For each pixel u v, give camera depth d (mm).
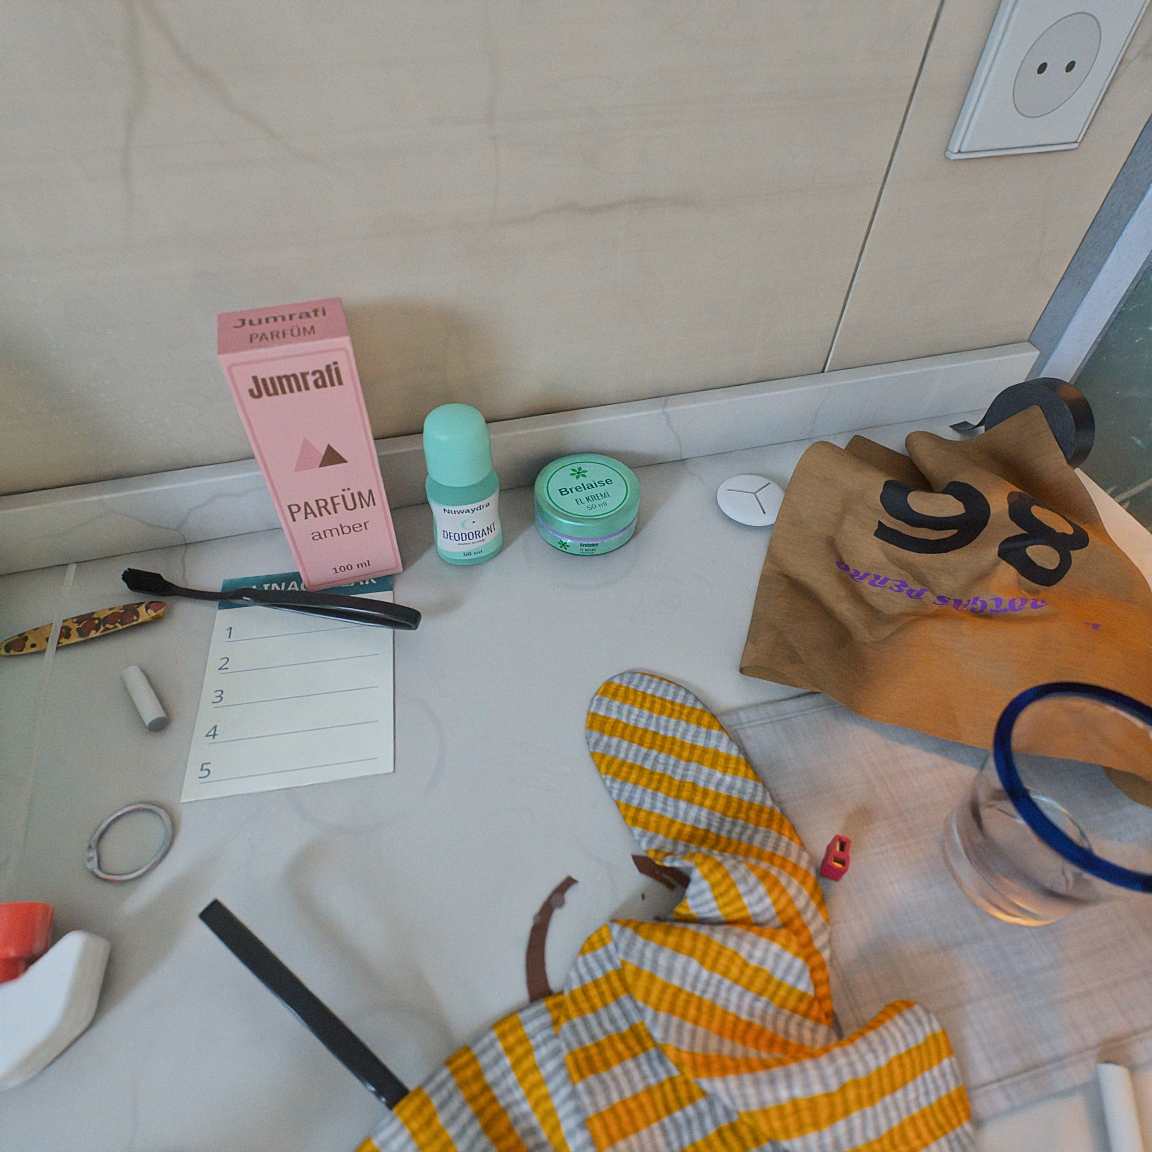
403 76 337
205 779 371
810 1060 269
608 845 355
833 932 328
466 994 311
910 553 467
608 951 315
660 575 471
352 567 448
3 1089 282
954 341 557
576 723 398
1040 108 425
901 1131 269
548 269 426
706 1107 280
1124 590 459
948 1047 288
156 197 346
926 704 397
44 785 368
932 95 411
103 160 329
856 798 370
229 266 377
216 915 302
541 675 418
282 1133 279
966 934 328
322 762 379
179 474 450
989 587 438
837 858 333
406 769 378
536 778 377
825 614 439
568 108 366
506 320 442
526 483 520
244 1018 304
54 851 347
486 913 333
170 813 360
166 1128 279
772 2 356
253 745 384
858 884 342
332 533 425
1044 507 448
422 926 329
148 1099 285
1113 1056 299
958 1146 272
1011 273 523
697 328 484
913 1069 276
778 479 535
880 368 545
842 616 447
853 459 471
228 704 400
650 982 295
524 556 479
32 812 359
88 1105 283
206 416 435
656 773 376
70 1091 286
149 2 295
